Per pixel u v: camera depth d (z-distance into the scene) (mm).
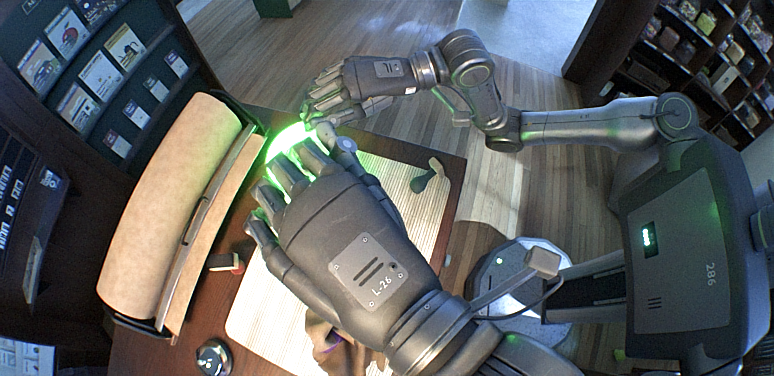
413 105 1814
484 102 470
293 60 2075
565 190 1523
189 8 2990
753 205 155
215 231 443
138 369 338
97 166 1041
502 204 1492
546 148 1662
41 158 577
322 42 2174
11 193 374
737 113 889
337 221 164
